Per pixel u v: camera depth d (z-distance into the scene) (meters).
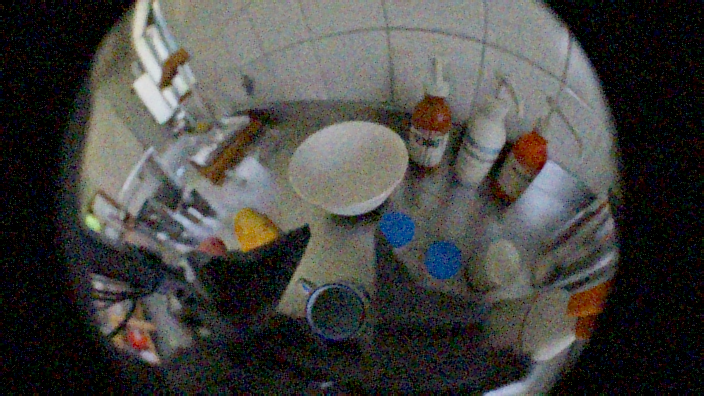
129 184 0.224
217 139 0.463
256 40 0.259
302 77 0.327
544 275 0.102
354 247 0.228
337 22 0.186
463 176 0.225
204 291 0.059
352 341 0.161
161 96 0.780
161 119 0.884
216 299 0.055
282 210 0.290
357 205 0.164
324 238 0.245
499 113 0.126
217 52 0.313
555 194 0.156
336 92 0.329
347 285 0.155
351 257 0.222
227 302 0.060
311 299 0.144
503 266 0.120
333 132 0.252
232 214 0.314
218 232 0.297
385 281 0.055
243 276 0.071
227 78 0.412
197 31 0.230
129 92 0.668
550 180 0.154
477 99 0.188
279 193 0.313
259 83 0.391
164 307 1.061
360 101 0.325
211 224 0.314
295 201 0.294
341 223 0.253
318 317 0.167
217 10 0.168
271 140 0.431
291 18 0.195
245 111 0.499
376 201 0.184
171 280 0.194
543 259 0.115
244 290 0.071
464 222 0.207
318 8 0.167
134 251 0.124
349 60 0.250
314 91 0.351
